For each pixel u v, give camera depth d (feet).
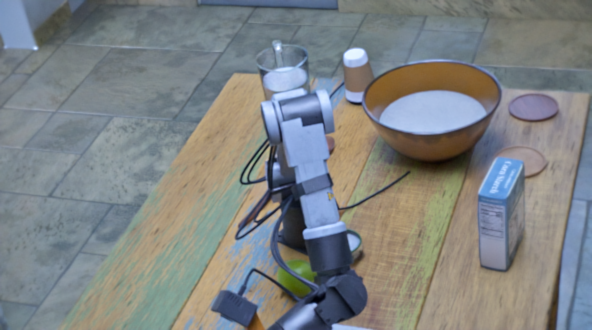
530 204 5.787
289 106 4.609
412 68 6.448
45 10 13.808
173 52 13.093
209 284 5.596
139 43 13.410
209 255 5.792
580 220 9.463
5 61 13.495
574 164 6.028
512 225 5.277
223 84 12.285
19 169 11.376
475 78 6.319
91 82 12.743
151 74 12.709
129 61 13.054
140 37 13.543
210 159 6.559
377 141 6.478
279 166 5.353
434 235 5.678
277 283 4.738
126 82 12.628
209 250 5.828
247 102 7.057
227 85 7.276
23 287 9.734
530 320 5.070
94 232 10.279
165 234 5.998
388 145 6.162
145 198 10.629
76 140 11.705
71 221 10.478
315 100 4.619
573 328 8.399
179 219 6.096
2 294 9.691
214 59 12.806
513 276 5.336
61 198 10.836
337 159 6.380
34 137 11.876
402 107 6.375
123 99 12.307
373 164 6.286
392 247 5.643
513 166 5.278
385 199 5.993
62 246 10.163
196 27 13.564
